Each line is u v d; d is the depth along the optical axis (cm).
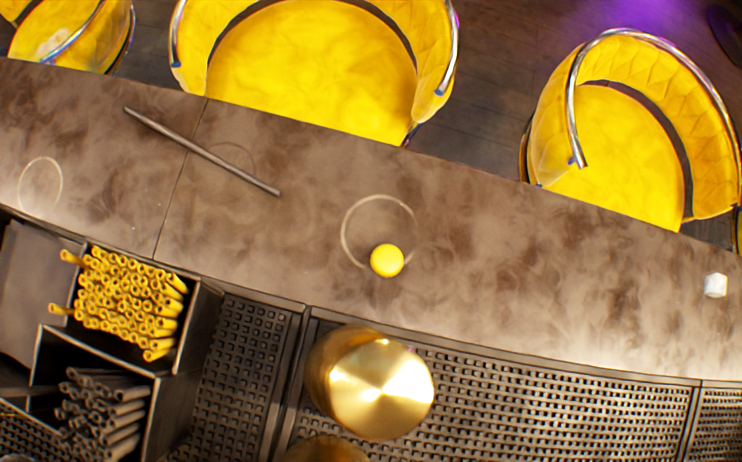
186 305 38.4
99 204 45.9
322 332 45.8
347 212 49.5
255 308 45.4
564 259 51.6
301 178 49.7
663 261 53.5
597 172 85.0
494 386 46.1
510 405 46.4
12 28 159.6
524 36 189.7
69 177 46.0
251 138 50.0
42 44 92.5
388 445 43.7
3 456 36.2
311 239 48.3
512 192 52.6
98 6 79.1
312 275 47.4
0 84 47.1
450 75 67.1
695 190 84.4
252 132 50.2
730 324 53.0
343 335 36.7
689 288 53.2
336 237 48.7
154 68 163.9
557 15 196.1
